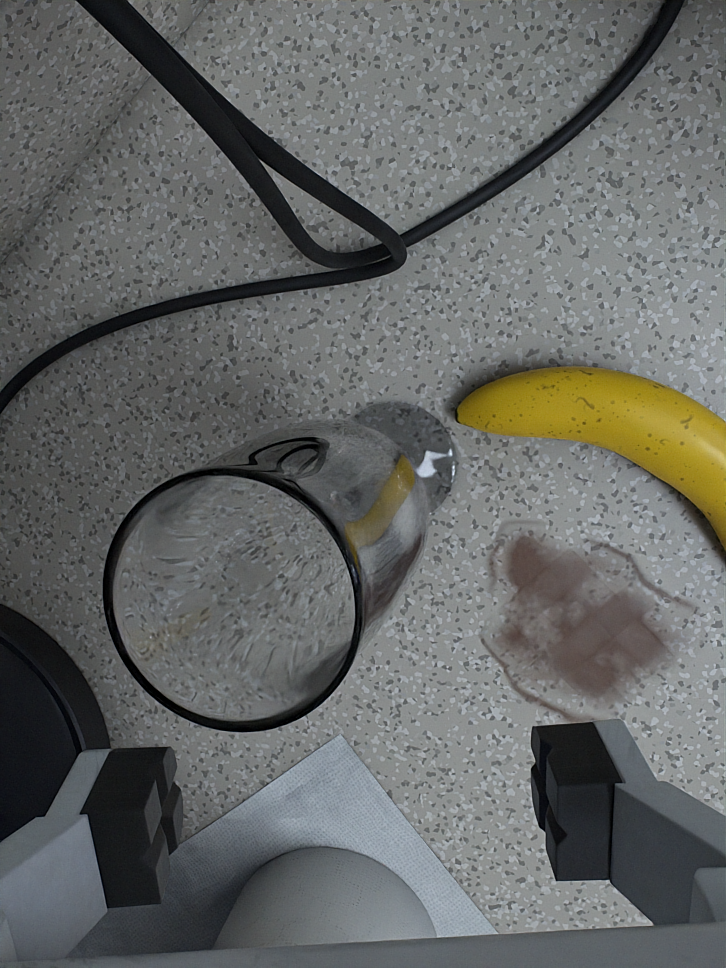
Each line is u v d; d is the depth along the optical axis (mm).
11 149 314
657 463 299
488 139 323
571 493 339
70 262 366
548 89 316
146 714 396
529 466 341
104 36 304
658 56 307
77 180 360
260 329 354
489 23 316
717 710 342
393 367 345
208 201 350
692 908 92
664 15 299
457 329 338
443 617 359
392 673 368
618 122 313
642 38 307
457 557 353
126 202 357
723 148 308
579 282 325
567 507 341
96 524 385
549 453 338
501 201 326
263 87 337
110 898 114
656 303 321
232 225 349
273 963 75
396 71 326
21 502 391
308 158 338
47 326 374
